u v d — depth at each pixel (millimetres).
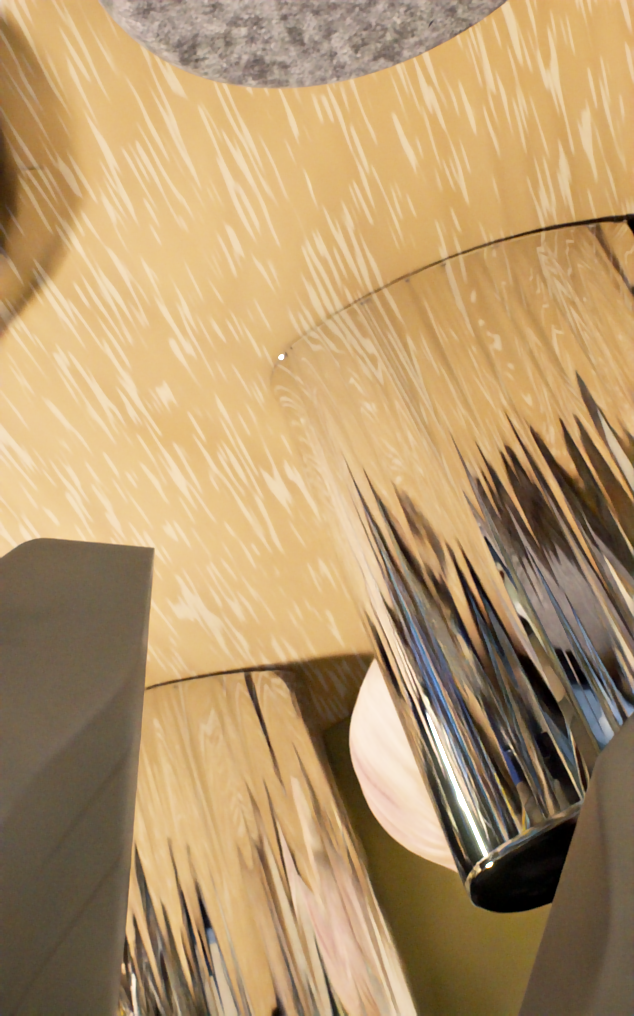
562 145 309
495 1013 370
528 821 252
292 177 296
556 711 259
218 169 290
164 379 323
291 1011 340
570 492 281
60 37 263
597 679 259
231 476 348
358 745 343
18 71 265
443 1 241
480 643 271
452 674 271
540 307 308
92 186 285
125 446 333
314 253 310
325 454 307
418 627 278
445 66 288
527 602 271
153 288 305
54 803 137
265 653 396
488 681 267
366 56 244
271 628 390
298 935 352
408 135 297
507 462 288
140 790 374
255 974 345
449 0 241
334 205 303
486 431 293
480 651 270
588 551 273
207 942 350
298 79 243
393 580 285
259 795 374
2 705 139
